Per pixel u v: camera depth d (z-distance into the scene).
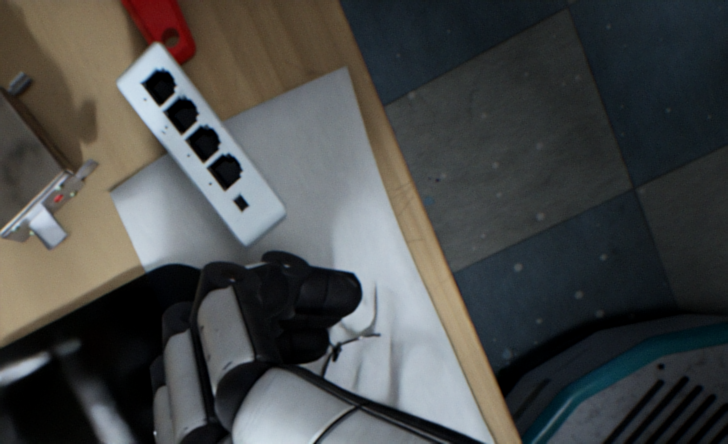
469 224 1.125
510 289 1.139
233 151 0.268
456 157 1.105
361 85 0.302
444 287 0.316
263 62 0.306
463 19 1.059
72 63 0.317
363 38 1.085
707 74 1.029
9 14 0.317
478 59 1.069
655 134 1.057
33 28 0.316
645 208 1.083
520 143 1.087
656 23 1.024
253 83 0.308
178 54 0.301
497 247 1.127
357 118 0.304
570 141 1.076
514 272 1.132
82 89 0.319
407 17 1.069
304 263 0.234
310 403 0.162
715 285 1.093
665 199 1.076
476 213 1.120
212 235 0.325
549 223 1.108
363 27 1.082
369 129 0.306
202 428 0.198
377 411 0.161
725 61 1.022
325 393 0.164
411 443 0.154
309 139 0.309
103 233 0.334
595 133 1.069
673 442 0.911
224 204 0.273
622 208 1.087
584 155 1.078
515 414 1.019
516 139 1.087
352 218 0.314
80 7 0.311
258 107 0.309
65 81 0.320
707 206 1.069
